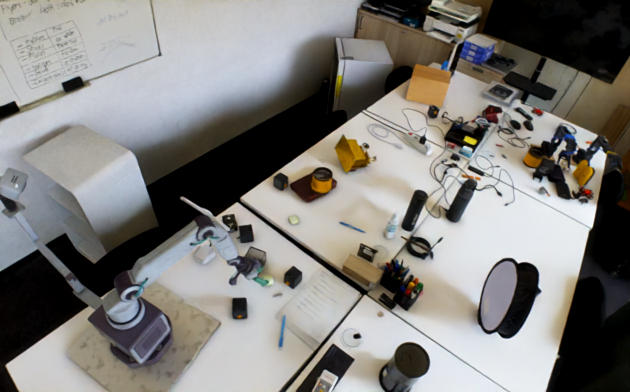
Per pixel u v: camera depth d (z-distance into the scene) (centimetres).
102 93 215.3
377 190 197.9
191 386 122.6
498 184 211.8
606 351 151.4
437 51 342.8
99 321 113.3
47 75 182.9
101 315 114.8
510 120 265.6
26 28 163.5
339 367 130.9
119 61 211.3
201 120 291.9
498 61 318.1
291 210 182.9
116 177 181.6
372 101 315.6
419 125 246.0
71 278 113.9
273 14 291.1
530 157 221.8
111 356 125.5
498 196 204.2
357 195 194.0
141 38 214.5
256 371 128.5
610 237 286.3
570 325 152.1
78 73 195.7
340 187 197.4
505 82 311.2
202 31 248.3
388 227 169.1
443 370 132.0
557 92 327.3
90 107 213.8
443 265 167.1
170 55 238.9
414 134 231.9
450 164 217.5
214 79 280.0
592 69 270.7
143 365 123.7
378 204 190.4
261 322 142.3
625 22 237.4
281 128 360.4
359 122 244.1
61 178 168.6
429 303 152.3
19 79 172.7
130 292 105.3
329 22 353.0
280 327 141.4
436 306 151.5
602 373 143.3
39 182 194.5
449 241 177.7
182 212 273.6
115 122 232.6
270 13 288.0
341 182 200.3
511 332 126.9
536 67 330.1
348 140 206.0
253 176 197.8
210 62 268.2
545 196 206.5
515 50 335.8
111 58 206.4
